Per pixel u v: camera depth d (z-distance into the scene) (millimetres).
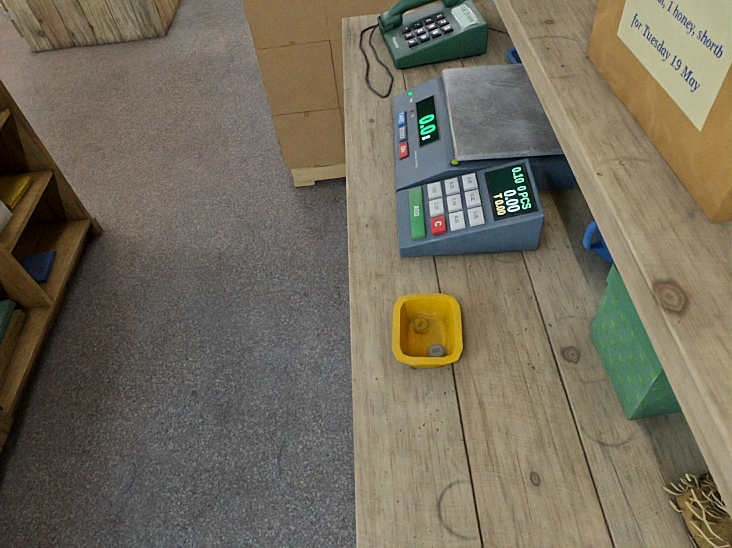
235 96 2848
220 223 2213
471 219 752
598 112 426
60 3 3213
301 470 1515
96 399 1724
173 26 3481
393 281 771
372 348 701
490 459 594
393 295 754
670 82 363
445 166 830
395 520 561
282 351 1779
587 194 395
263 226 2178
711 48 318
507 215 739
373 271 786
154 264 2094
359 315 737
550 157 820
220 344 1820
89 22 3306
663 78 370
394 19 1194
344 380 1688
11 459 1615
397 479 589
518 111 870
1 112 1739
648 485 561
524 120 853
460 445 607
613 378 630
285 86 1942
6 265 1698
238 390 1699
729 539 504
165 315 1923
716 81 317
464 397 645
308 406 1641
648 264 323
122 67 3178
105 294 2015
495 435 611
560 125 439
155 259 2111
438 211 783
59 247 2060
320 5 1743
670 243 332
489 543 539
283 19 1767
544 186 845
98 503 1505
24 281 1760
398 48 1140
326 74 1920
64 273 1967
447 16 1160
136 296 1995
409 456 604
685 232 337
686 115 350
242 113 2735
